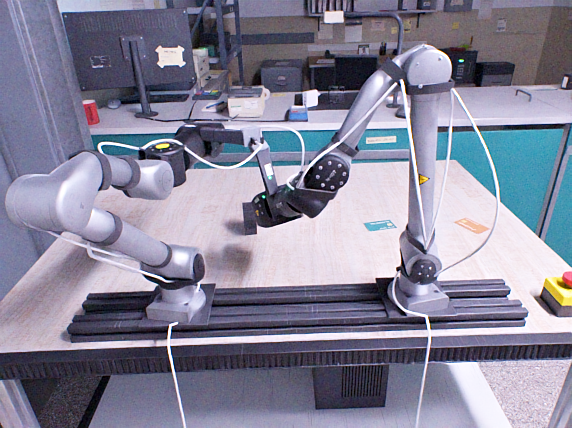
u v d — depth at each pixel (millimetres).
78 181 507
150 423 1381
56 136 1815
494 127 4930
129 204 1439
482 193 1431
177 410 1421
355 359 843
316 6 5082
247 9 5115
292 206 840
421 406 1406
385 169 1649
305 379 1517
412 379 1504
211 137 869
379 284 931
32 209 487
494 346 832
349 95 2294
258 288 941
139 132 1878
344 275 1043
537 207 2013
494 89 2315
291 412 1400
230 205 1408
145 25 1913
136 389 1502
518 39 5196
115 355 837
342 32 5204
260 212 977
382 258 1104
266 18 5154
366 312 860
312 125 1844
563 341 835
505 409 1657
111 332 863
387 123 1832
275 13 5127
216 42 3967
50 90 1736
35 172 1860
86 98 2111
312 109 2047
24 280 1066
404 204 1376
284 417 1385
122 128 1872
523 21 5105
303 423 1363
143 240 689
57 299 994
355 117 719
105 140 1912
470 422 1351
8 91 1702
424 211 781
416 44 5219
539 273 1027
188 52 2022
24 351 857
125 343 861
